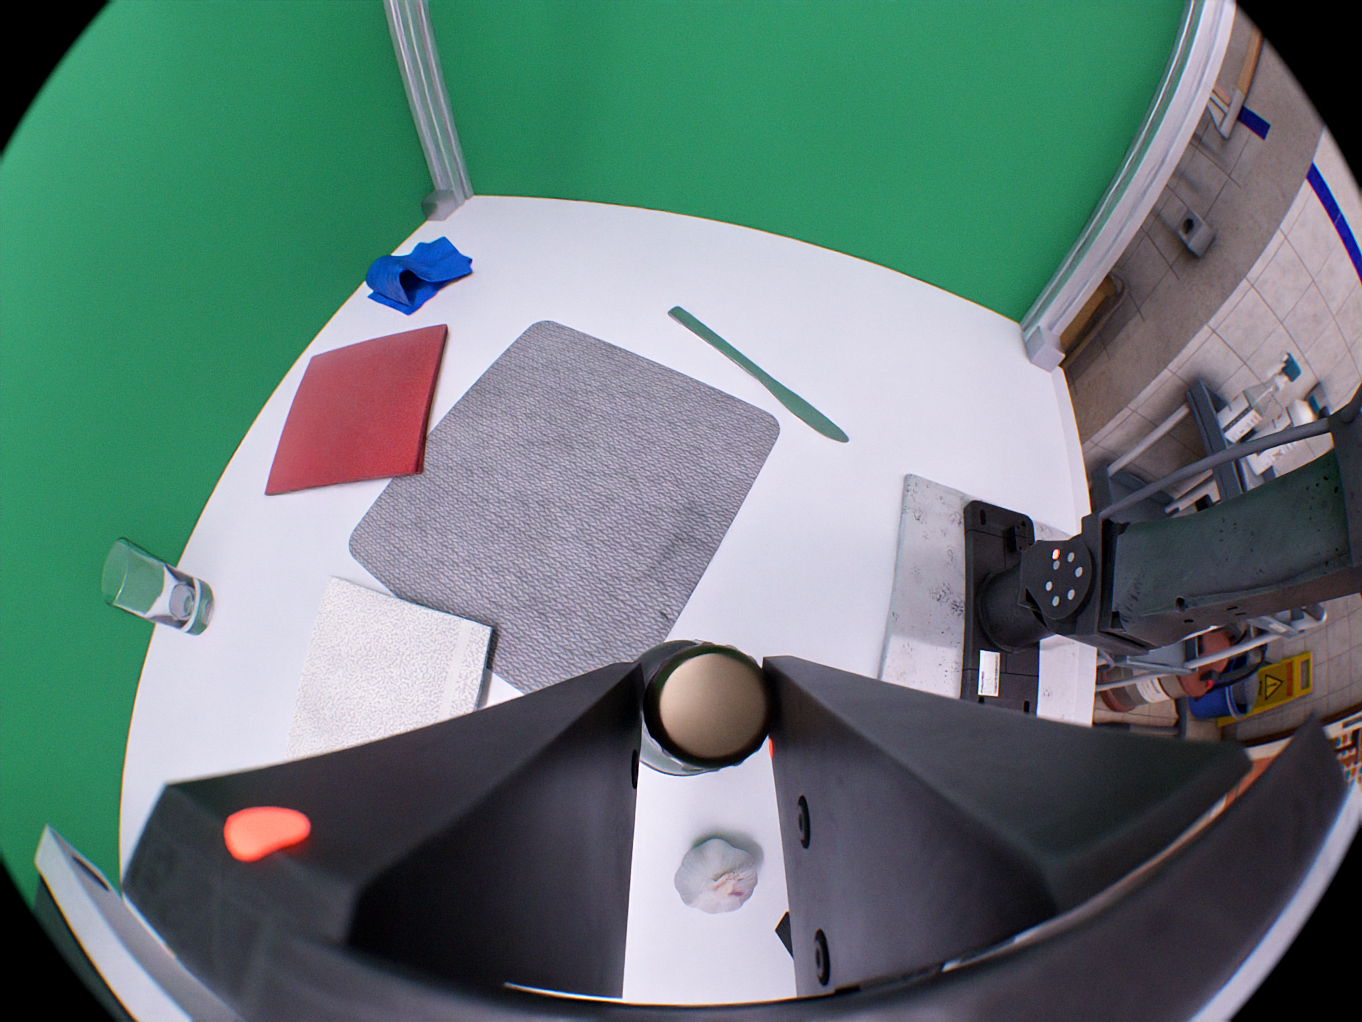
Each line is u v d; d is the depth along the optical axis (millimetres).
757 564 335
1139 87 142
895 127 340
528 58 360
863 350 433
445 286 471
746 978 204
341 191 380
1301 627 266
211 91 145
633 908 230
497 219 535
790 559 337
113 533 221
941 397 411
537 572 326
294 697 275
